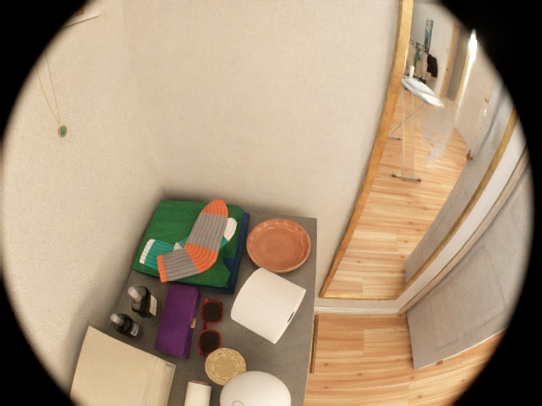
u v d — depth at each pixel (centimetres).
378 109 47.3
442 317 88.2
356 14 32.8
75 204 37.5
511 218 51.1
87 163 39.8
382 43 36.0
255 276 44.4
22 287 22.5
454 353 69.6
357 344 117.6
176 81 49.2
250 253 58.9
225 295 54.1
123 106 48.0
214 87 49.8
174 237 59.1
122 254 55.4
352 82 44.2
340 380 103.6
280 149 60.0
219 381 38.6
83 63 30.6
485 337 53.0
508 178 47.8
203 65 45.9
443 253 80.2
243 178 68.8
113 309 50.2
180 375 40.3
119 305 50.3
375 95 45.1
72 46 25.7
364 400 92.8
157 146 64.1
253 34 39.8
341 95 47.0
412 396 87.8
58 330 29.7
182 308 47.4
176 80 49.0
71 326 33.9
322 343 120.1
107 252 49.0
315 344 55.5
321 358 113.9
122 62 42.4
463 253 77.1
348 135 53.8
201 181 71.9
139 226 63.3
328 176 63.7
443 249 78.4
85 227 41.0
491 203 56.9
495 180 50.3
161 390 34.3
